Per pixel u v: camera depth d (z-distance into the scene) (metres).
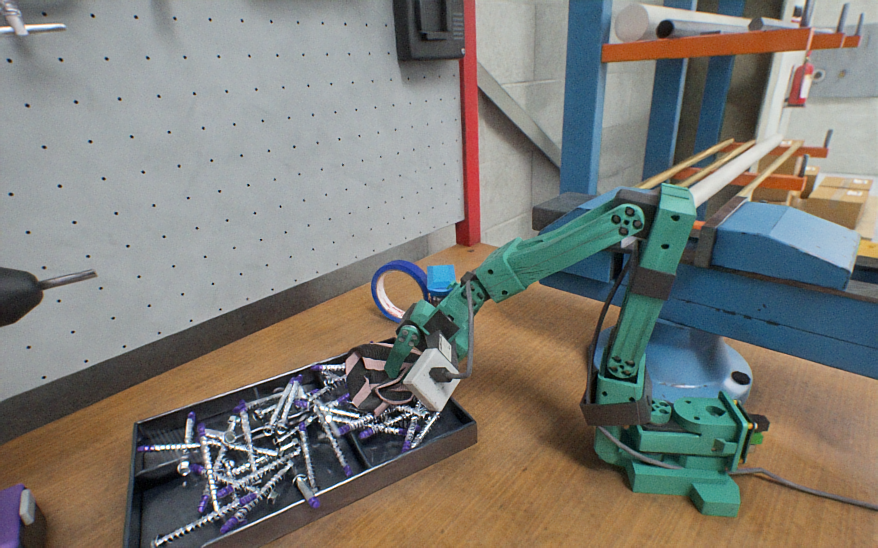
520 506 0.391
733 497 0.370
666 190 0.315
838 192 3.116
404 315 0.453
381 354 0.529
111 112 0.476
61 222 0.468
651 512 0.379
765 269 0.400
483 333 0.651
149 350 0.757
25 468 0.464
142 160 0.507
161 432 0.492
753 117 2.093
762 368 0.544
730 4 1.867
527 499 0.397
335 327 0.691
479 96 1.208
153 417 0.483
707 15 1.347
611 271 0.501
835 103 4.823
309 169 0.660
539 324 0.665
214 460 0.448
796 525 0.362
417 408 0.470
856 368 0.382
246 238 0.616
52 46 0.432
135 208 0.513
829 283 0.372
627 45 1.049
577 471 0.422
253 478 0.406
